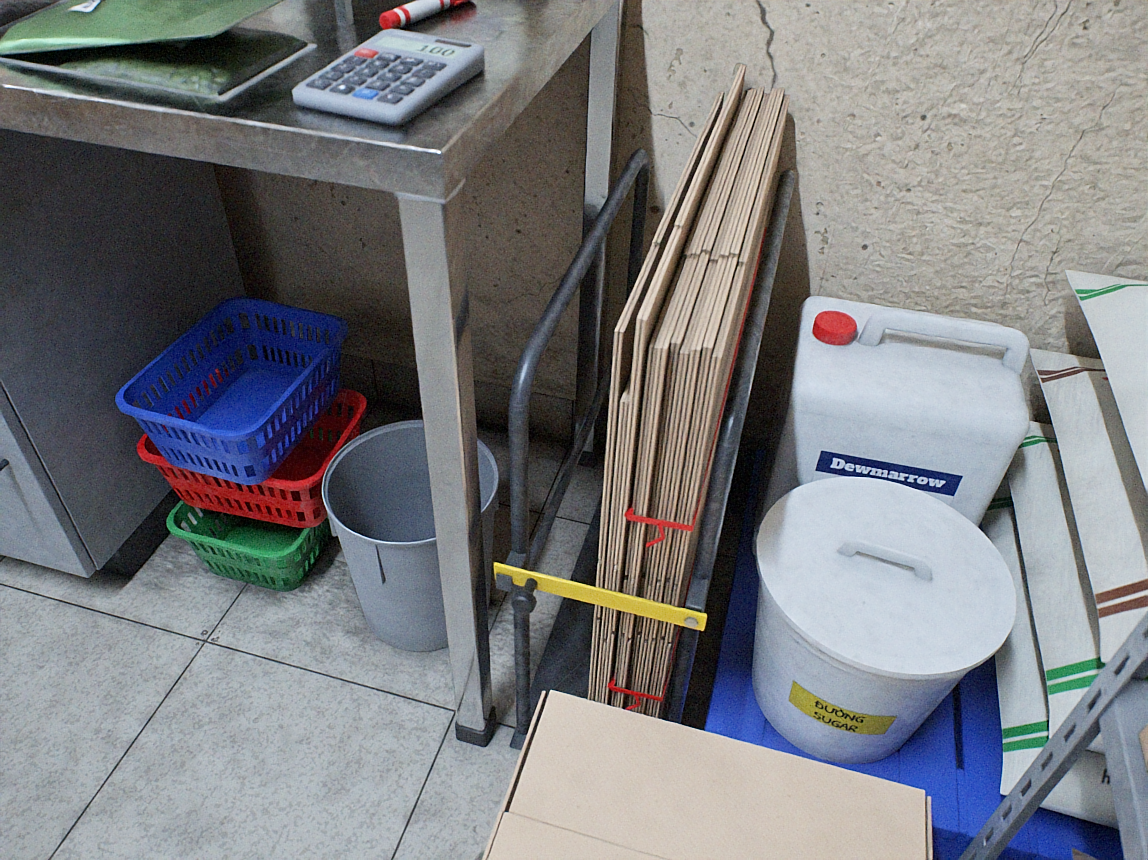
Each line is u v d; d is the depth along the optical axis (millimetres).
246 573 1367
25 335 1087
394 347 1646
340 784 1153
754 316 879
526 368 821
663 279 743
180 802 1129
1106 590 880
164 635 1318
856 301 1324
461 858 1087
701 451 777
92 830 1100
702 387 730
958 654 911
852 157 1189
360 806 1132
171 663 1282
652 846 821
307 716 1225
